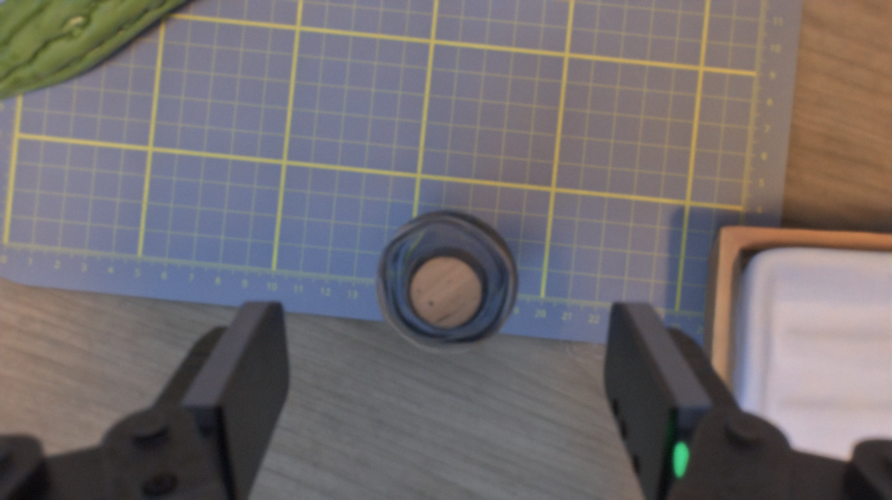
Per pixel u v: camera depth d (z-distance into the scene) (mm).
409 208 246
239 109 246
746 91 245
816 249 196
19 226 246
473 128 245
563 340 249
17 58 220
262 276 246
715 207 245
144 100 246
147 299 249
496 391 249
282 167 246
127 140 246
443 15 246
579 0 245
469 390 249
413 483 249
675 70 245
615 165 245
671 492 74
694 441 90
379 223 246
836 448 225
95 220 246
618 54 245
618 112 245
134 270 246
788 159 249
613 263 245
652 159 245
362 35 246
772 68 245
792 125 249
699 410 99
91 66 233
